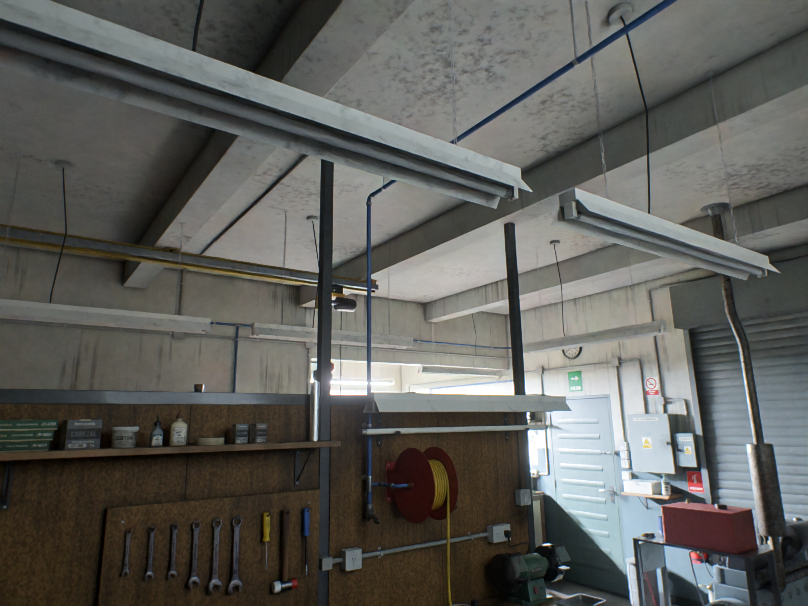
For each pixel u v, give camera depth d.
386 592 2.452
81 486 1.874
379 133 1.158
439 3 1.924
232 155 2.517
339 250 4.612
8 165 3.035
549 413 6.678
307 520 2.237
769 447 3.456
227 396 2.217
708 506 3.482
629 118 2.679
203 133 2.743
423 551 2.604
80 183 3.273
